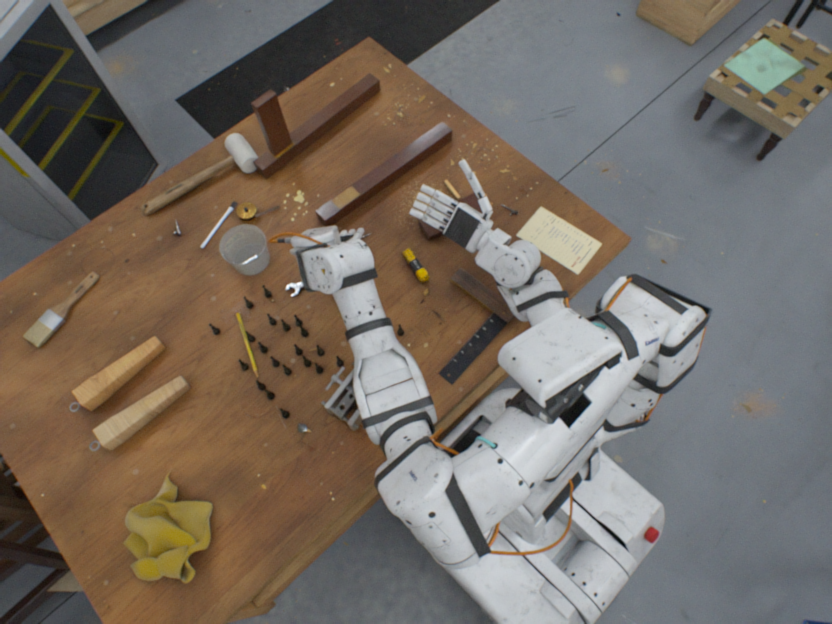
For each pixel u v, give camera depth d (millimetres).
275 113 1380
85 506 1166
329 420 1225
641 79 2616
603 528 1622
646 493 1506
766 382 2005
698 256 2223
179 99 2647
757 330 2088
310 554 1622
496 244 1155
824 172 2370
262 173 1486
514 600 1409
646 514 1483
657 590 1745
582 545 1516
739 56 2327
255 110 1342
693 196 2340
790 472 1877
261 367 1280
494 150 1515
